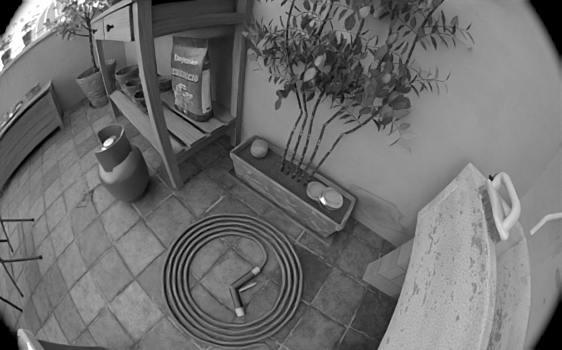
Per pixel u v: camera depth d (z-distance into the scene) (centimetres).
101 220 68.8
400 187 69.6
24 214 45.1
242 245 78.6
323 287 71.6
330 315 63.9
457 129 42.6
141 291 56.0
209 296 62.4
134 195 73.4
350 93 56.2
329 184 86.5
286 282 71.3
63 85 98.4
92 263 54.6
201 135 85.4
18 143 49.6
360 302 68.3
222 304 61.4
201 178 96.7
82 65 108.7
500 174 20.1
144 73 43.3
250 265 73.7
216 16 49.5
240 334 55.0
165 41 99.8
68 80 101.6
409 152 55.9
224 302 62.1
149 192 85.2
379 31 41.8
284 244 80.3
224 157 108.5
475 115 35.5
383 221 85.1
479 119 35.0
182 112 92.9
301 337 57.0
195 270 67.8
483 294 12.3
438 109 44.2
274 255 78.1
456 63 31.8
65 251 50.9
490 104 29.5
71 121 107.9
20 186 52.2
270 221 88.2
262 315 60.5
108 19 36.8
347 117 67.9
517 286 14.6
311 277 74.0
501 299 18.8
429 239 37.8
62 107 110.4
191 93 79.9
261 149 85.2
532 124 17.3
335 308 66.0
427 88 43.2
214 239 77.9
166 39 98.0
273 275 72.5
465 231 25.2
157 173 93.3
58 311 29.9
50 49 56.5
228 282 67.5
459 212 30.4
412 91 47.1
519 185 29.0
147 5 28.7
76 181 76.3
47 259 42.1
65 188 70.8
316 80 53.4
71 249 53.3
